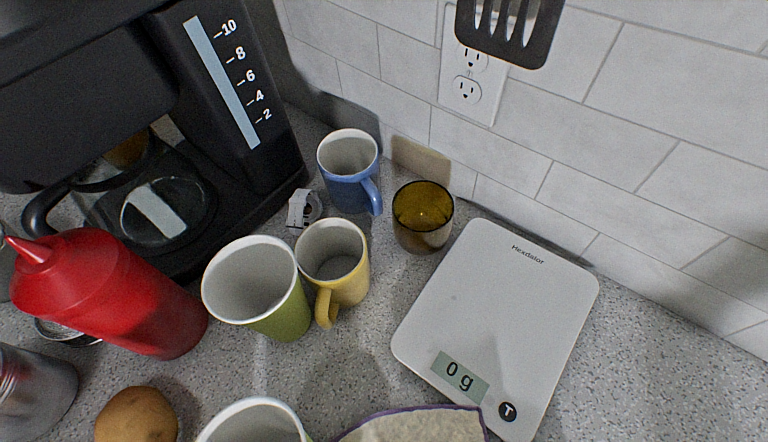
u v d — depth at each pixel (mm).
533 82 377
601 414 442
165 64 408
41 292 341
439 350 465
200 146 584
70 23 303
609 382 457
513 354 459
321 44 538
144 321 414
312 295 529
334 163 586
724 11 266
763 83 280
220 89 419
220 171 597
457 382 447
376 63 494
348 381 472
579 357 471
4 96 309
